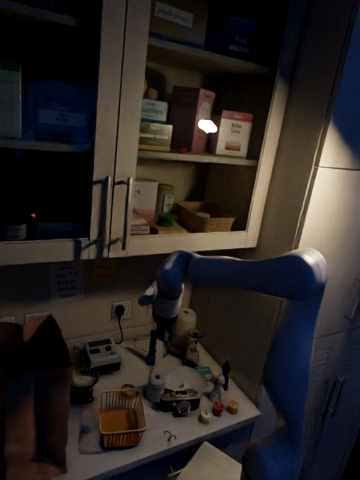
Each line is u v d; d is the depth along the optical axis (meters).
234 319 1.421
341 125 1.029
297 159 1.108
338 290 1.311
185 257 0.877
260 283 0.696
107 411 1.203
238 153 1.206
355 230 1.235
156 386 1.254
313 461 1.723
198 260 0.817
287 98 1.133
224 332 1.484
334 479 1.909
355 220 1.216
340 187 1.120
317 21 1.023
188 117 1.117
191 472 1.037
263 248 1.258
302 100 1.082
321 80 1.020
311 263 0.646
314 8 1.030
